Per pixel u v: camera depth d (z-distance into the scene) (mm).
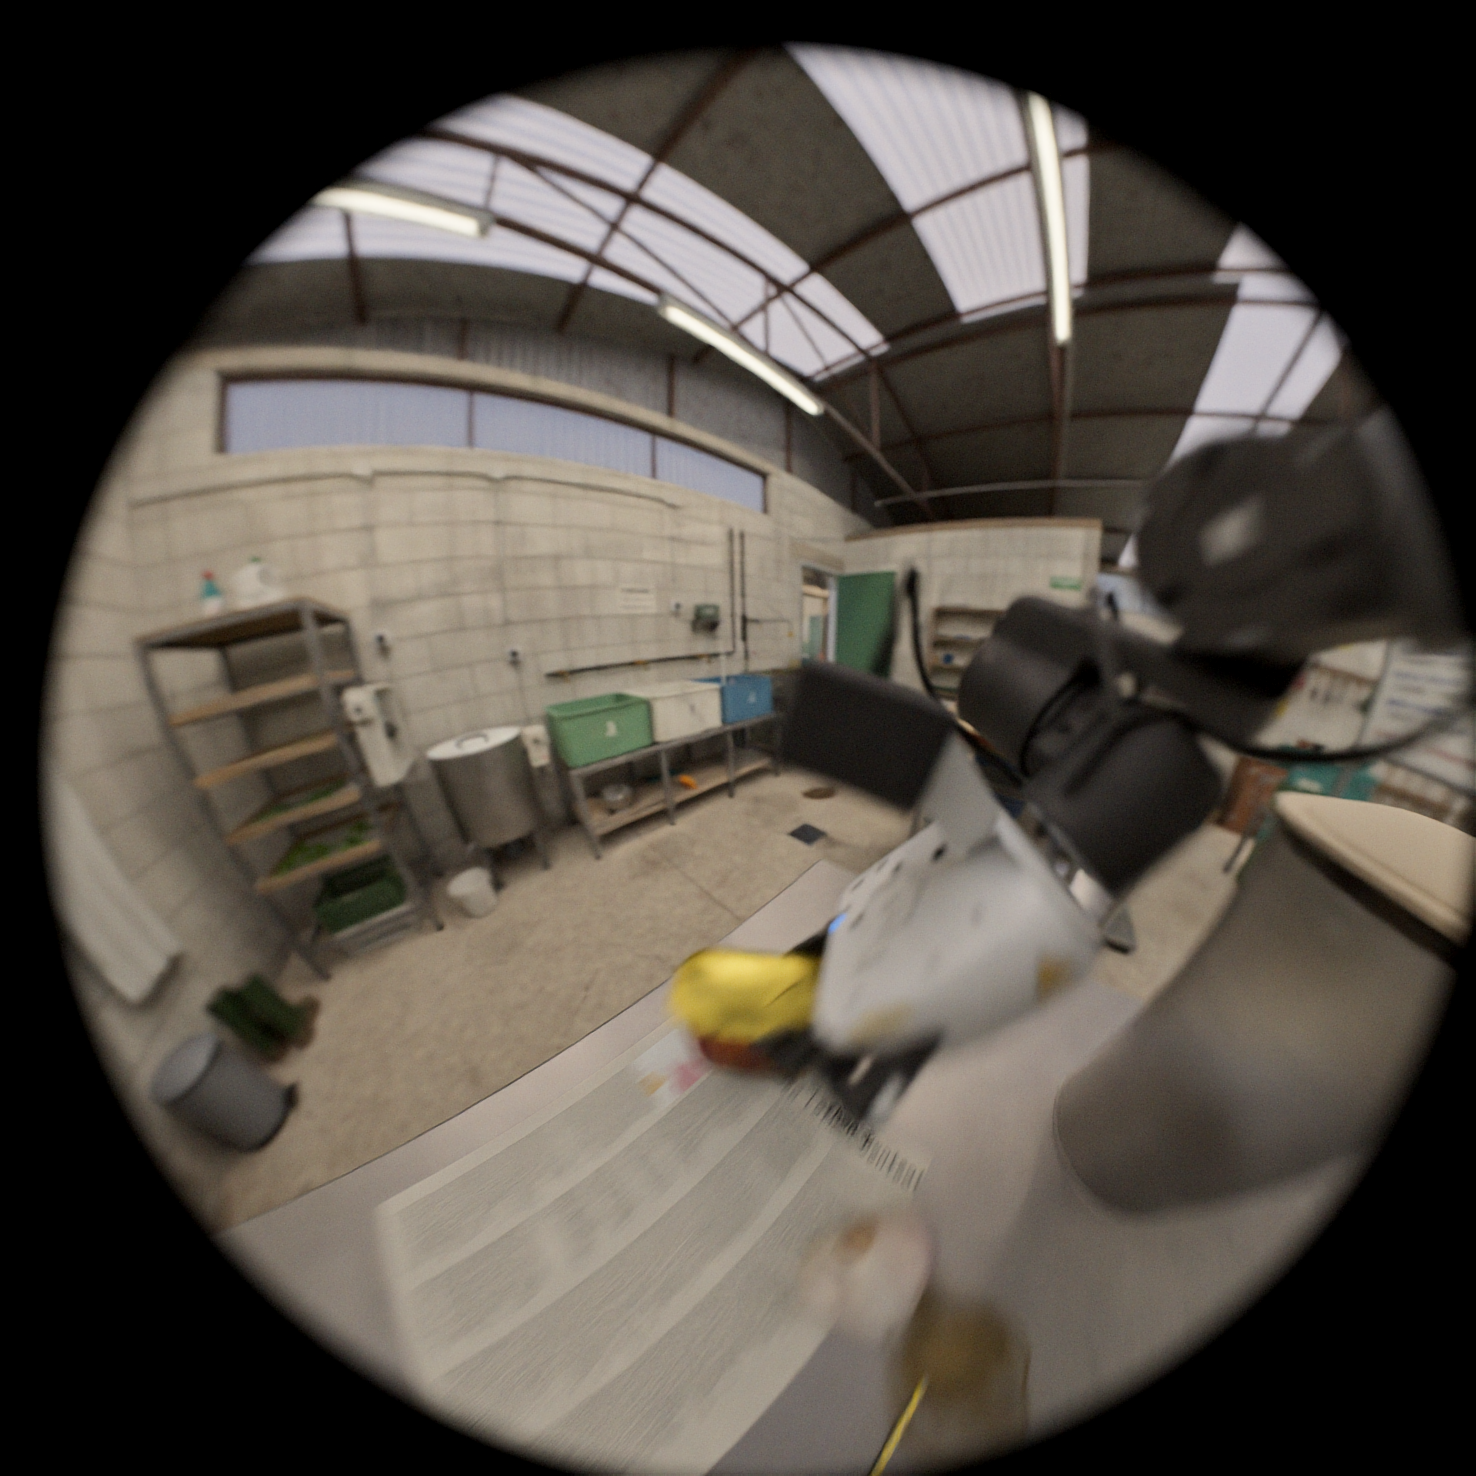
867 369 1908
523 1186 96
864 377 2019
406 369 601
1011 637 113
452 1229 61
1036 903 71
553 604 1676
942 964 82
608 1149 128
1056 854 96
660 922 1353
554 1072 168
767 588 2949
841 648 4044
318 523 649
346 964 820
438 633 1258
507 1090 148
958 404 2045
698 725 2114
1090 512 2755
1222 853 1300
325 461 558
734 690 2267
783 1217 100
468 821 1259
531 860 1708
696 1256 80
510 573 1435
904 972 91
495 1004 883
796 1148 136
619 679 2159
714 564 2438
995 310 1022
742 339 1010
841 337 1550
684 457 2006
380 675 1088
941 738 73
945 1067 173
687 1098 165
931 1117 144
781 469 2719
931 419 2349
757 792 2562
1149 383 937
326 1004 632
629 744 1775
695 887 1574
